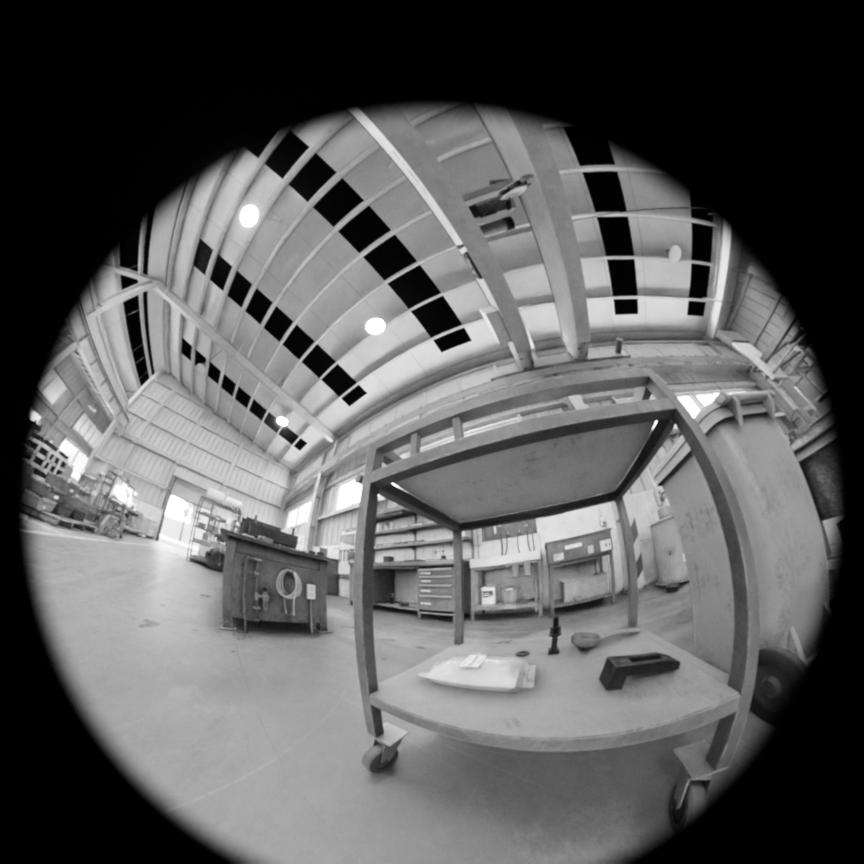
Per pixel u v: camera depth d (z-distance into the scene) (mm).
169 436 2532
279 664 526
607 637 303
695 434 84
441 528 3472
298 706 296
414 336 3957
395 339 4034
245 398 4854
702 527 190
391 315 3295
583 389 239
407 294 2711
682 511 298
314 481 6947
